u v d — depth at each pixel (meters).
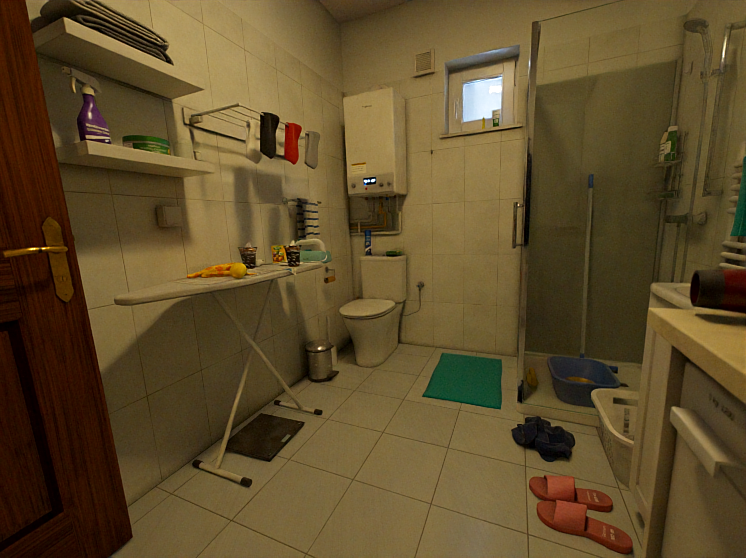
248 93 1.748
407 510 1.197
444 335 2.698
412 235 2.658
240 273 1.275
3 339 0.827
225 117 1.617
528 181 1.553
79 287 0.964
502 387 2.049
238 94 1.686
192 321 1.488
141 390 1.293
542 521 1.122
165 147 1.181
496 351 2.550
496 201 2.361
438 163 2.476
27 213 0.856
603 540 1.035
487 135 2.309
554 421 1.686
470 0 2.206
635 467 1.087
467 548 1.049
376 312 2.237
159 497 1.301
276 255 1.803
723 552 0.403
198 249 1.504
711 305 0.450
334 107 2.556
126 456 1.250
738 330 0.413
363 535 1.107
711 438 0.409
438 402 1.907
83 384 0.981
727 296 0.433
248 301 1.797
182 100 1.409
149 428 1.326
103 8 0.984
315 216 2.215
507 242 2.379
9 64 0.817
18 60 0.831
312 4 2.247
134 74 1.138
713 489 0.427
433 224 2.573
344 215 2.762
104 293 1.165
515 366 2.334
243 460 1.491
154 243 1.320
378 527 1.134
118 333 1.211
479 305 2.540
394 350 2.699
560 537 1.073
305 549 1.067
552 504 1.170
